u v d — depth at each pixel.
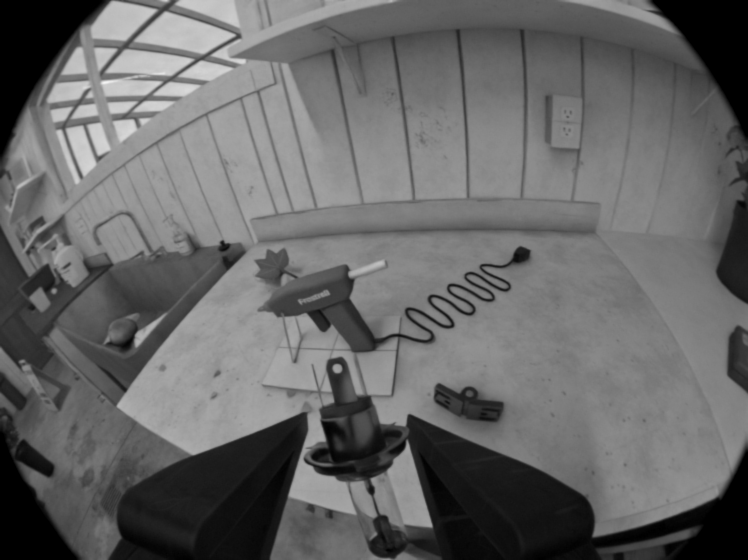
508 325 0.396
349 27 0.332
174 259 0.897
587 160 0.486
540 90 0.424
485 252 0.567
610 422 0.237
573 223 0.573
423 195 0.654
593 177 0.505
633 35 0.210
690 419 0.188
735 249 0.270
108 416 1.315
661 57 0.249
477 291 0.471
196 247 0.942
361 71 0.480
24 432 1.061
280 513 0.068
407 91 0.498
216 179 0.729
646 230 0.531
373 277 0.557
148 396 0.378
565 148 0.487
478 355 0.364
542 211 0.579
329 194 0.704
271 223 0.773
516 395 0.303
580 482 0.198
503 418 0.283
